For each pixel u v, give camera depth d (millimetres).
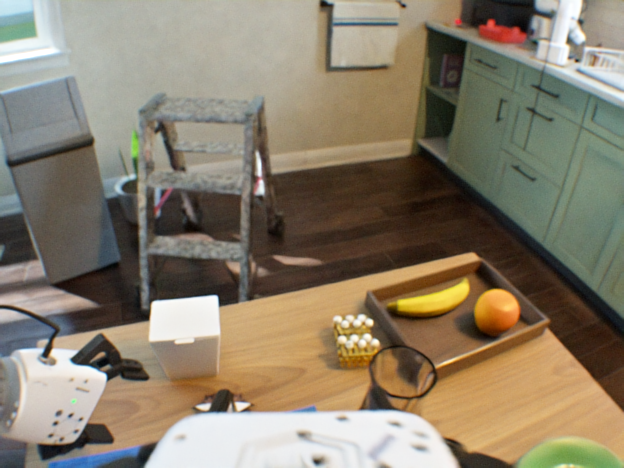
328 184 2742
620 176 1597
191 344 607
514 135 2152
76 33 2063
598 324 1782
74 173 1755
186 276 2022
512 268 2104
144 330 737
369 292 776
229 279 2013
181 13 2185
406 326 751
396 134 3012
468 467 159
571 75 1707
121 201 2286
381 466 124
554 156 1925
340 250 2203
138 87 2321
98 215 1906
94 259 1994
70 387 427
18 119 1597
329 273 2060
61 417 430
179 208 2491
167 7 2146
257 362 691
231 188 1612
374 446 139
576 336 1730
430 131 3060
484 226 2401
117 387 640
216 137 2625
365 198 2615
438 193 2685
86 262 1976
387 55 2593
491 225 2411
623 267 1644
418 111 2942
